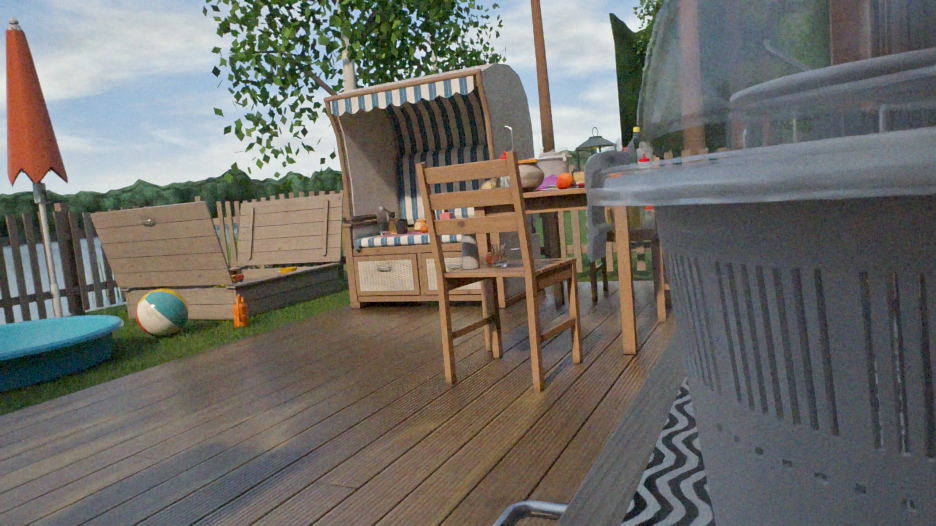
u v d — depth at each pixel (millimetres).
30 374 3173
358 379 2759
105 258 5797
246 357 3387
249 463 1931
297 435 2135
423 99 4887
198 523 1578
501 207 2945
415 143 5140
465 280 2677
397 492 1653
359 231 4693
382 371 2853
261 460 1948
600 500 373
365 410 2334
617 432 472
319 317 4435
